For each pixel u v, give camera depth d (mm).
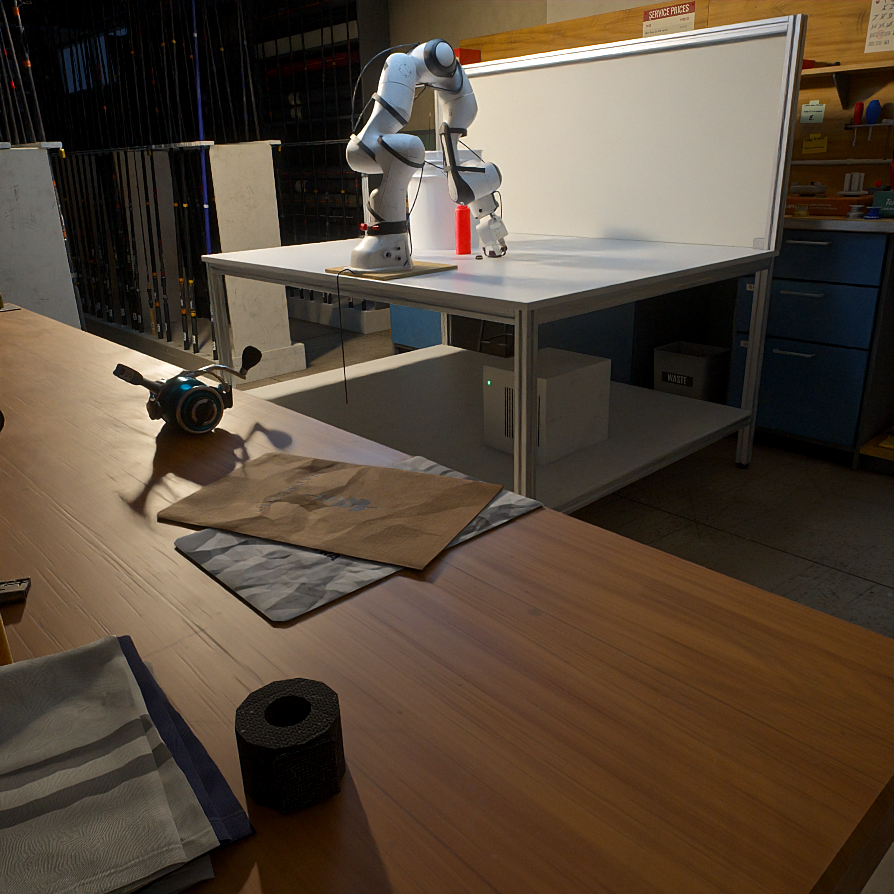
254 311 4232
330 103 5247
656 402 2959
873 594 2077
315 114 5376
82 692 339
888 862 1301
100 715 325
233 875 271
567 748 325
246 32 5653
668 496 2707
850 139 3153
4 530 539
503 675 371
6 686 335
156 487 603
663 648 388
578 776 310
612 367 3531
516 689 361
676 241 2934
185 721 348
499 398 2465
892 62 2824
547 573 461
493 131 3453
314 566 475
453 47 4606
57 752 307
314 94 5322
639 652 385
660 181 2919
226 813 291
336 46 5046
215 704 358
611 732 333
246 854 280
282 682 324
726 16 3388
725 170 2725
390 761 321
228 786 303
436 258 2710
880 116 3054
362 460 644
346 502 560
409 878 268
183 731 324
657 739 328
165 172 4977
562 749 324
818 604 2040
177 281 5199
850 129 3124
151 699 338
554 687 362
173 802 284
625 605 426
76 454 679
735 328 3045
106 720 322
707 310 3783
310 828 290
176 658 392
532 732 334
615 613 419
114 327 5132
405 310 4521
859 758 314
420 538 502
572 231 3276
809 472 2868
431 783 309
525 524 523
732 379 3109
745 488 2751
